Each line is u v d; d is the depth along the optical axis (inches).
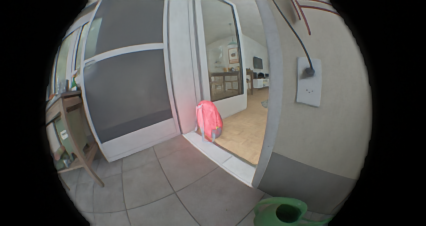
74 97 11.33
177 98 41.61
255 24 87.21
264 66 186.68
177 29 33.00
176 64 37.73
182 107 43.98
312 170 8.11
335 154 4.88
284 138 12.22
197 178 23.97
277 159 13.66
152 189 19.26
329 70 4.80
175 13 29.29
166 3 24.70
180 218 12.57
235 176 23.38
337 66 3.53
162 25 29.02
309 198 7.15
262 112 63.90
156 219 11.11
